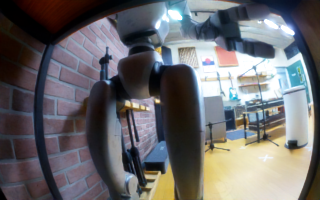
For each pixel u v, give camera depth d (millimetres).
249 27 2863
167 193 668
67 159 302
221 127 1979
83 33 457
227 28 175
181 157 205
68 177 263
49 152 219
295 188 236
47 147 217
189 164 202
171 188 739
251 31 3131
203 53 3874
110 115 280
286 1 134
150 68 292
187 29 380
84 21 198
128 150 763
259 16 92
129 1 189
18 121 109
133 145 814
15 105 102
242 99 3531
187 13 399
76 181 299
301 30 154
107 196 456
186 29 406
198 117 217
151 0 197
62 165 261
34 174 107
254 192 440
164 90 248
